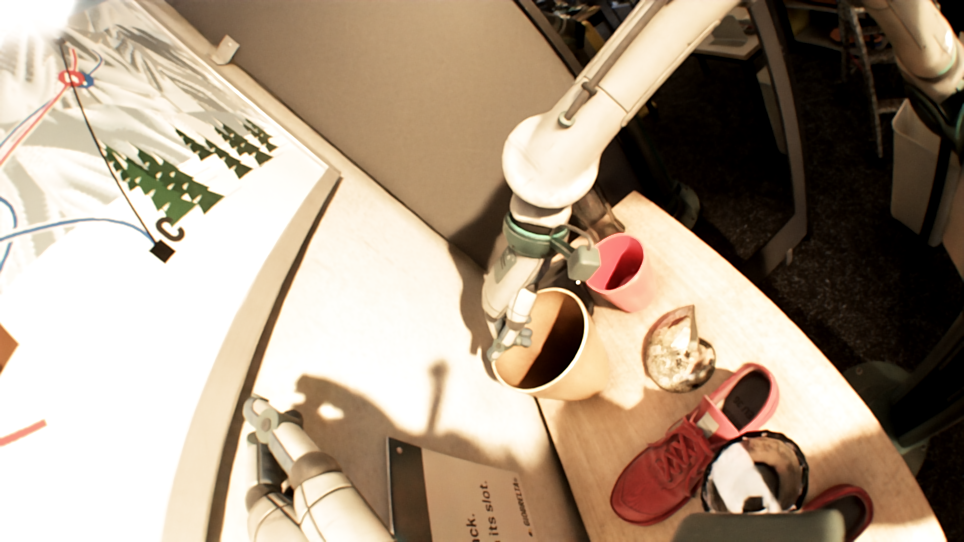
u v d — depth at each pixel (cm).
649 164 74.0
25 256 6.9
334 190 51.6
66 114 11.6
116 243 14.6
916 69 10.0
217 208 26.0
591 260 24.0
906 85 14.1
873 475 15.4
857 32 63.2
